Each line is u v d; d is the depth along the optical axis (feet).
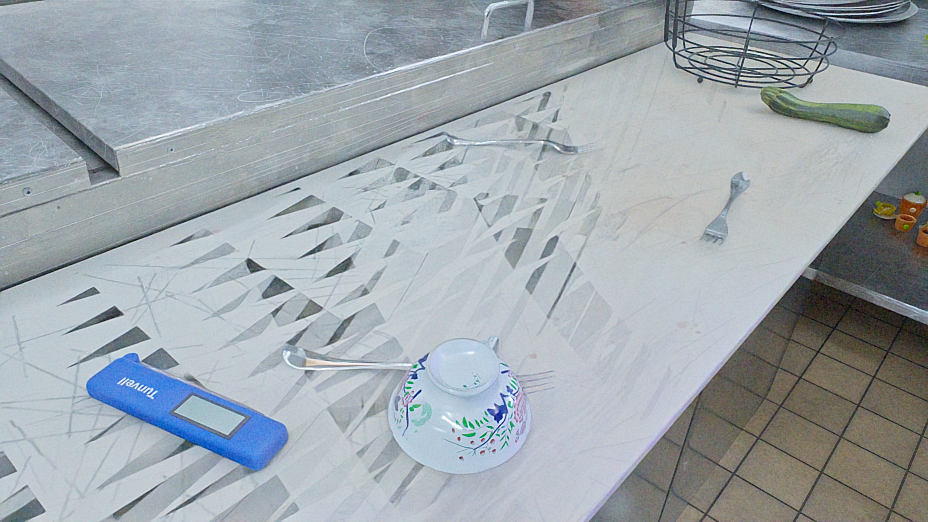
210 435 1.428
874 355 6.787
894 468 5.580
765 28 6.120
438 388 1.443
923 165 7.832
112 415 1.530
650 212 2.451
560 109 3.283
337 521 1.329
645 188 2.611
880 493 5.360
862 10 6.443
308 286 1.976
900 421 6.034
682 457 3.592
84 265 2.012
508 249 2.196
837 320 7.249
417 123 2.935
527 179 2.629
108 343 1.730
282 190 2.461
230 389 1.615
